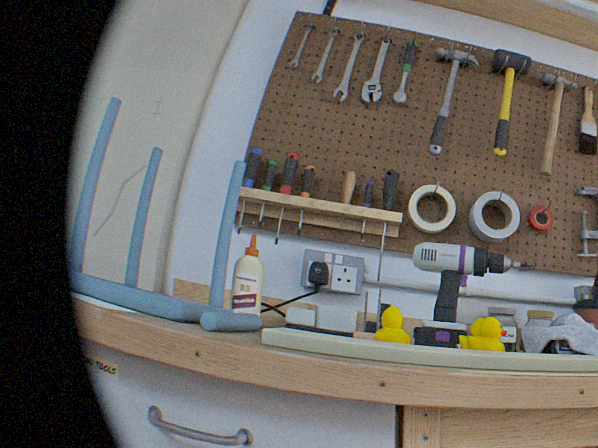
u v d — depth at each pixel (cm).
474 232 107.9
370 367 40.7
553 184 122.9
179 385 33.4
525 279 116.2
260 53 93.5
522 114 123.2
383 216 94.5
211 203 82.1
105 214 61.4
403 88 105.8
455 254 91.9
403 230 102.0
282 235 90.1
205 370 31.9
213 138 84.5
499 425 51.6
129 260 51.3
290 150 92.2
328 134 97.4
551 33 135.1
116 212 63.4
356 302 95.5
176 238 75.9
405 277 102.3
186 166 79.7
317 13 103.0
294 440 39.0
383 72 107.0
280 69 93.6
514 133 120.8
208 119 84.3
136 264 52.4
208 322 39.6
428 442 46.2
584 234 121.0
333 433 41.4
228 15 84.6
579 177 127.1
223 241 62.5
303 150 93.8
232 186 65.1
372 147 102.2
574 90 133.0
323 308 76.5
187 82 77.3
